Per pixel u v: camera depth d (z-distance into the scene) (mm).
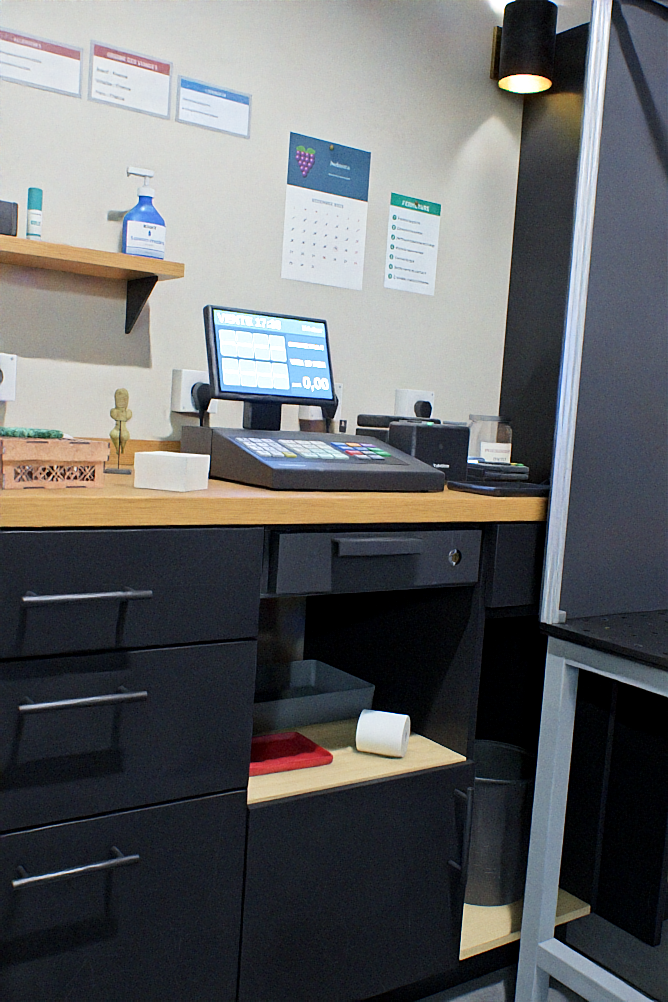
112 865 1268
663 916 2142
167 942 1380
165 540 1307
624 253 1608
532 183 2324
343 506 1469
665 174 1644
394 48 2122
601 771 1936
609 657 1488
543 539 1726
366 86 2092
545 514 1721
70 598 1195
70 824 1275
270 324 1751
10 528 1651
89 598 1209
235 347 1699
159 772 1342
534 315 2318
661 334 1685
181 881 1382
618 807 2107
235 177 1940
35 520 1204
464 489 1740
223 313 1699
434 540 1589
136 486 1395
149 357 1880
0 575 1187
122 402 1628
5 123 1679
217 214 1927
